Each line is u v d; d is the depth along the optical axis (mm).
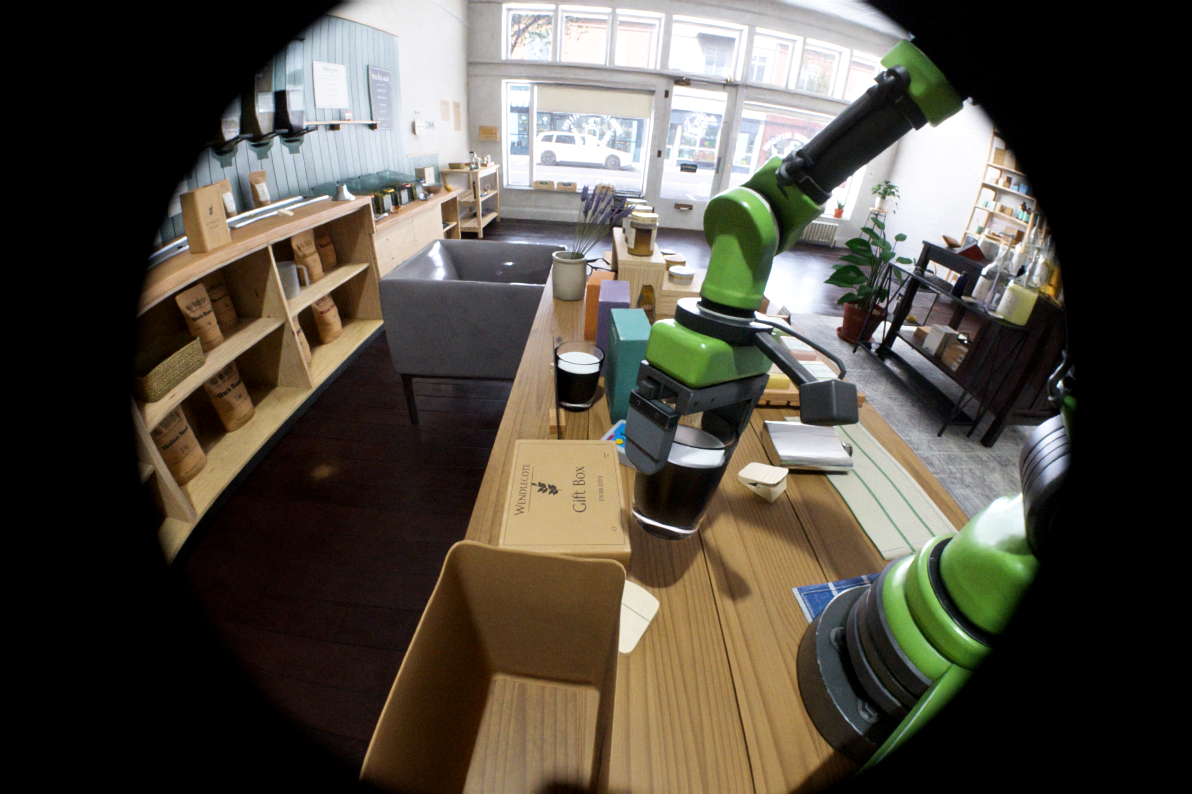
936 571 264
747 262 256
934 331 2533
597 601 251
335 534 1355
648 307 972
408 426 1887
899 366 2595
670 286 1077
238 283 1574
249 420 1640
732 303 268
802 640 377
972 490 1751
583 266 1092
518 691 333
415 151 3857
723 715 325
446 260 1928
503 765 282
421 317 1579
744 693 341
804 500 552
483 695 318
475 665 287
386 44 2878
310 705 886
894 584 292
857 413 217
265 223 1549
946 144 4614
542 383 758
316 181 2370
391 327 1598
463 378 1765
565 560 227
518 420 659
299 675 948
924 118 177
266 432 1591
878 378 2635
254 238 1360
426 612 193
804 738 306
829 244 6473
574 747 299
